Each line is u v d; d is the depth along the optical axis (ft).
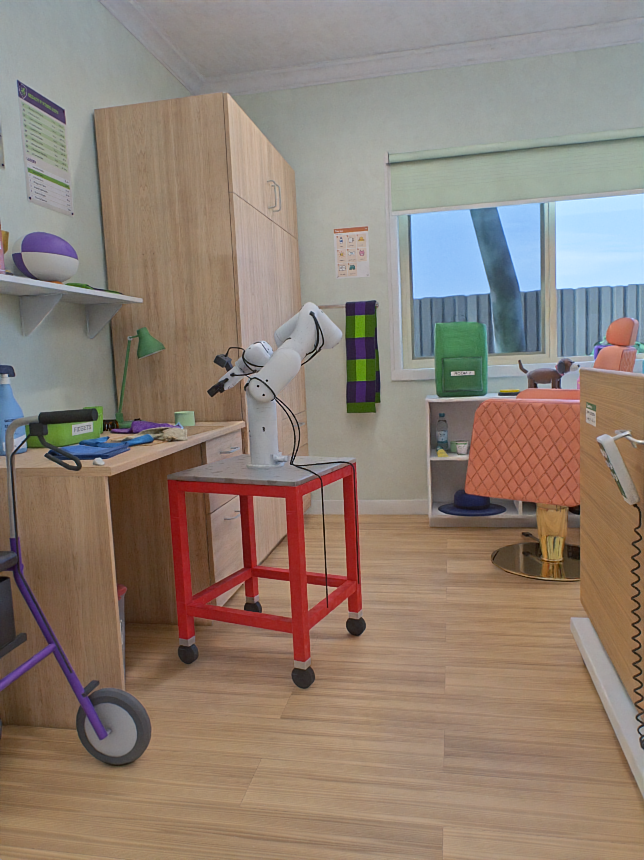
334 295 13.121
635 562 4.729
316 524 12.841
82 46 9.002
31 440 7.131
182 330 9.278
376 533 11.991
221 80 12.827
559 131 11.968
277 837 4.474
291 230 12.202
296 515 6.227
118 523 8.197
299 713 6.025
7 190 7.390
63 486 5.654
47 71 8.192
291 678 6.693
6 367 6.615
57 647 5.115
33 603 5.156
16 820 4.765
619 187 11.760
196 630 8.009
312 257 13.116
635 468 4.670
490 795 4.796
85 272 8.941
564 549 10.398
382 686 6.446
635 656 4.790
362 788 4.940
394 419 13.181
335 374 13.306
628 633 4.969
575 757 5.192
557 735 5.498
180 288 9.210
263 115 12.973
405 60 12.235
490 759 5.217
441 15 10.870
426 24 11.145
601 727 5.583
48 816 4.792
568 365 11.591
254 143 9.964
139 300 8.935
